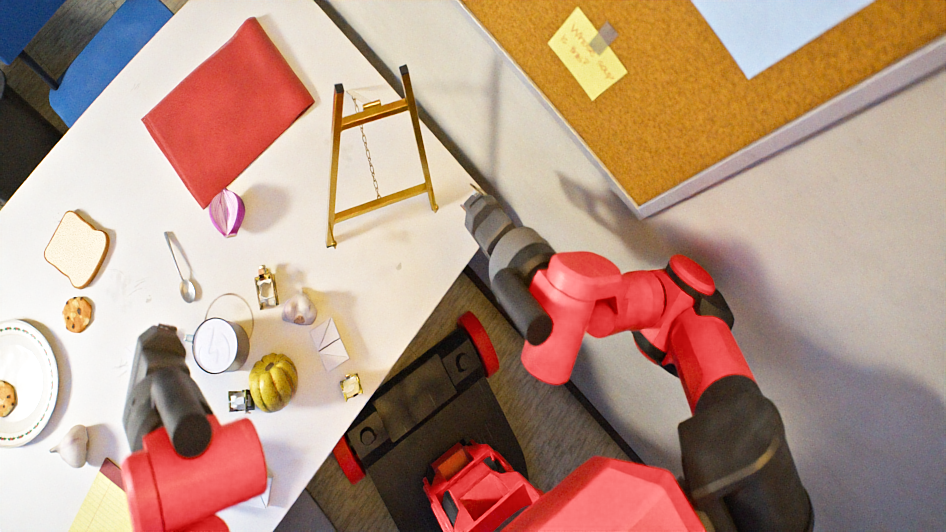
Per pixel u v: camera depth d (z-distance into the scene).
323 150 1.085
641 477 0.498
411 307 1.090
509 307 0.597
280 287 1.033
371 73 1.130
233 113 1.044
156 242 0.984
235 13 1.074
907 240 0.474
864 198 0.486
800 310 0.677
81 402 0.914
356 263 1.074
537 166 0.972
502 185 1.145
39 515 0.868
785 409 0.875
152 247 0.981
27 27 1.063
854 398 0.703
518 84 0.833
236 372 0.993
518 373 1.887
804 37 0.415
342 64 1.117
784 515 0.500
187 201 1.008
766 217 0.616
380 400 1.579
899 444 0.684
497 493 1.093
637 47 0.577
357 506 1.703
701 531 0.489
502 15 0.719
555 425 1.895
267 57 1.057
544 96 0.776
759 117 0.512
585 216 0.965
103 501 0.896
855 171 0.475
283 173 1.060
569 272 0.576
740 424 0.517
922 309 0.510
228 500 0.435
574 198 0.950
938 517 0.715
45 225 0.933
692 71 0.541
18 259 0.913
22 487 0.867
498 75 0.858
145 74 1.015
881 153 0.440
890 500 0.794
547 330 0.575
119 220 0.971
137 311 0.960
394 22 0.992
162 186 0.999
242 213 0.989
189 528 0.480
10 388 0.873
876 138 0.434
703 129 0.585
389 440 1.558
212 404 0.975
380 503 1.721
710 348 0.645
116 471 0.908
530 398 1.886
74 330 0.920
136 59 1.013
